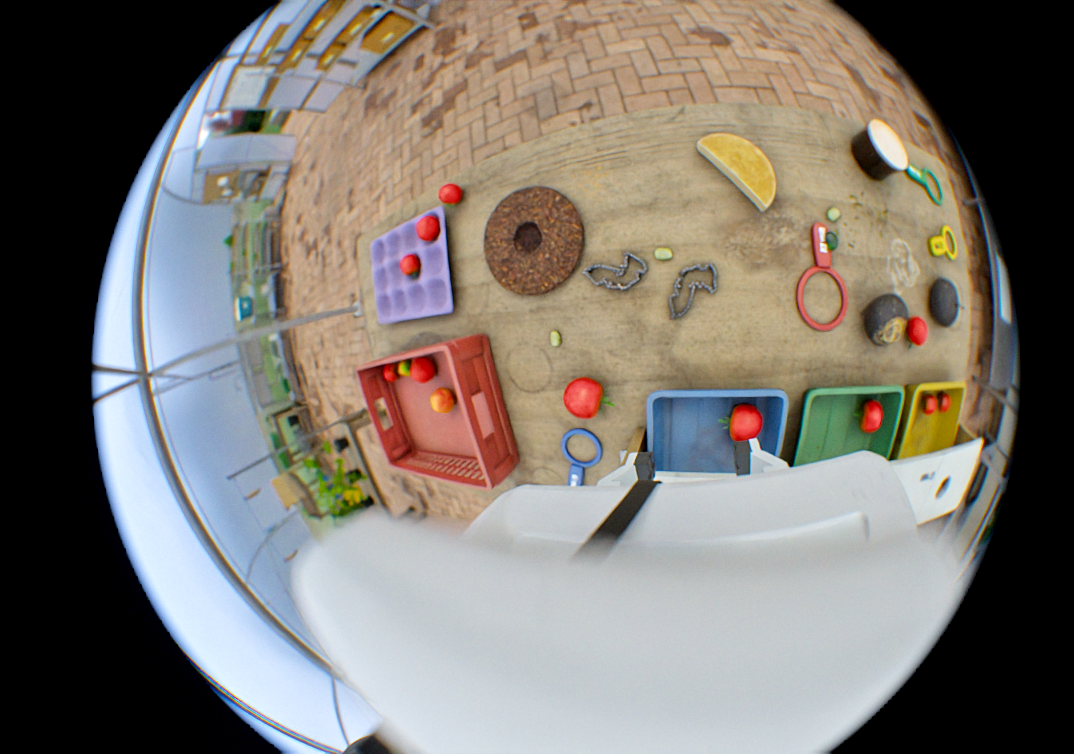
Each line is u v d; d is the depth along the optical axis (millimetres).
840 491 66
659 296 425
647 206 388
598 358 499
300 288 2763
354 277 2062
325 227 2156
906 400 233
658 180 366
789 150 251
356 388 2535
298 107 1348
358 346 2292
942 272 134
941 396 175
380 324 740
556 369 540
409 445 791
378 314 686
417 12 813
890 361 259
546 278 474
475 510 2196
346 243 2017
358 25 578
